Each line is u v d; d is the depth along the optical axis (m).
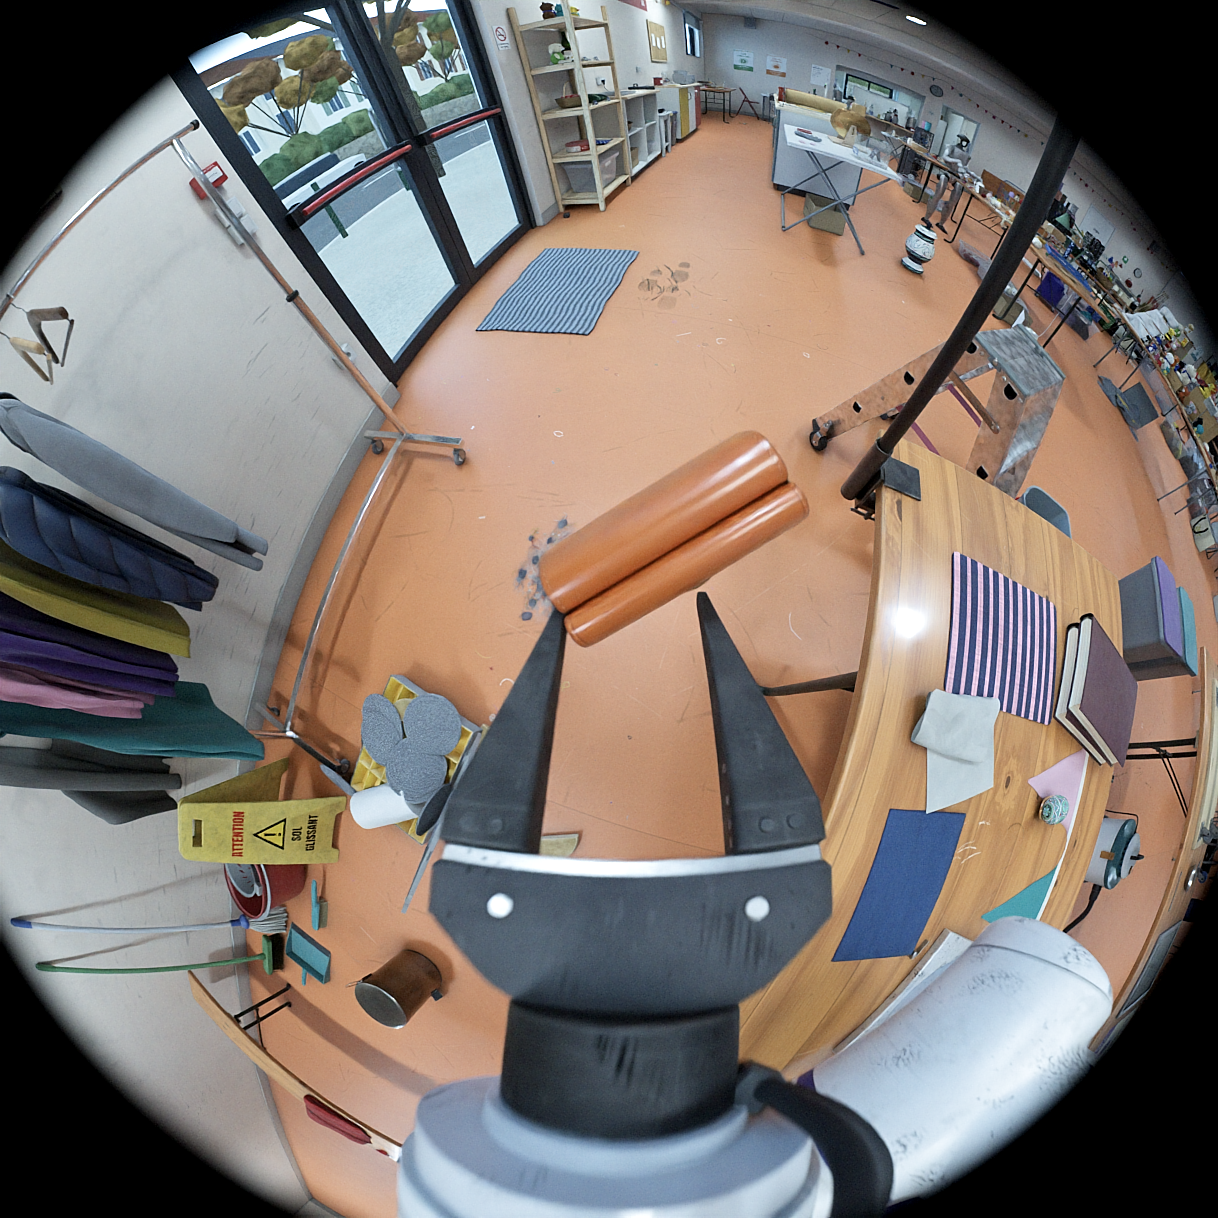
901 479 0.402
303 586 1.393
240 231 0.374
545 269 1.720
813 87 2.098
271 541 1.183
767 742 0.109
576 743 1.116
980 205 2.239
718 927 0.070
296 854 0.933
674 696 1.114
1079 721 0.247
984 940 0.070
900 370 0.725
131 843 0.549
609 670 1.157
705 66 2.467
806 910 0.069
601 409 1.391
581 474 1.328
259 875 0.850
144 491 0.370
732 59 2.080
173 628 0.548
